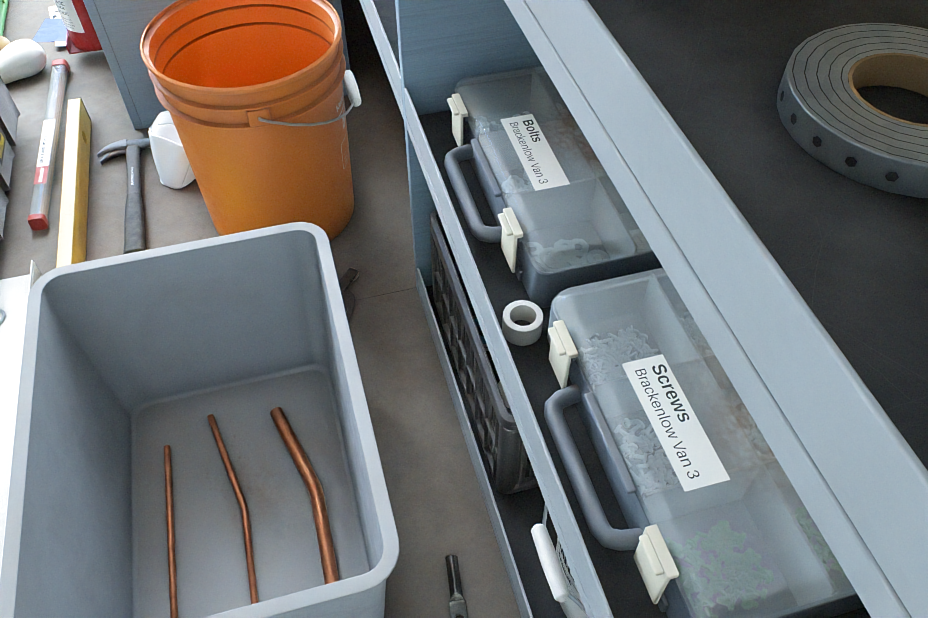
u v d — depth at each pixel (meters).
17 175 1.545
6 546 0.773
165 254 1.025
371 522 0.885
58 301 1.017
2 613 0.732
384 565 0.760
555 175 0.872
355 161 1.571
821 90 0.395
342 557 1.049
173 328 1.116
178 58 1.292
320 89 1.195
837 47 0.420
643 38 0.460
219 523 1.080
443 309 1.223
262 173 1.241
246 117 1.154
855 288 0.337
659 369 0.705
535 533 0.898
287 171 1.253
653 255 0.826
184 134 1.227
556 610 0.989
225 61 1.371
